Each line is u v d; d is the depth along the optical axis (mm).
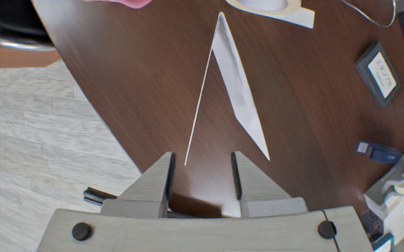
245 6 221
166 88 270
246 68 260
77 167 1114
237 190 93
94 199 305
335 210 57
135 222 57
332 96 266
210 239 53
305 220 55
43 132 1056
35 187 1177
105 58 259
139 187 91
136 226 56
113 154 1082
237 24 244
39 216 1258
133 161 302
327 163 297
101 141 1062
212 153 295
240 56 256
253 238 52
